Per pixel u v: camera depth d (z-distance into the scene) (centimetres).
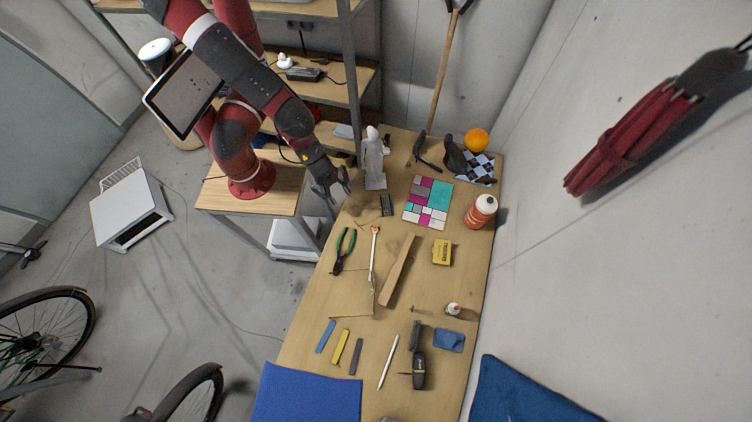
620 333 28.8
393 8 112.0
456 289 85.8
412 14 112.0
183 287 170.3
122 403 135.1
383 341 78.9
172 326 158.1
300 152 76.1
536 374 43.2
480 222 88.5
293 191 103.3
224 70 50.3
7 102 151.1
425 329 80.3
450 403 70.5
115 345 150.7
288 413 69.2
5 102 150.4
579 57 59.6
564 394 34.4
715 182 21.9
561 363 37.9
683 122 26.9
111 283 170.3
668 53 30.8
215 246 184.3
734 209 19.8
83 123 197.4
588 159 37.5
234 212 100.9
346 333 79.6
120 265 176.8
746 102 20.8
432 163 109.1
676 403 19.8
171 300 166.0
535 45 102.0
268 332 158.1
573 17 67.1
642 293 27.4
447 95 146.0
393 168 108.1
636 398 23.5
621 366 26.8
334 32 132.1
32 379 139.8
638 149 29.7
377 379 74.0
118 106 225.6
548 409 30.9
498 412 42.3
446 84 139.8
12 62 148.6
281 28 138.3
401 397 71.6
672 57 30.0
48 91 167.7
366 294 85.5
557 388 36.4
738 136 20.7
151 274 174.1
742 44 19.3
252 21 63.4
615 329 29.8
